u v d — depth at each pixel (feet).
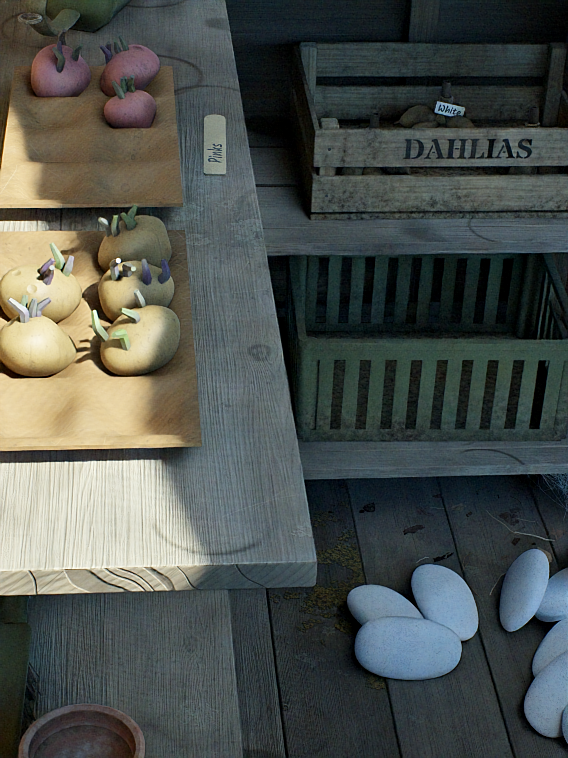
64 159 4.372
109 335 3.437
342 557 7.529
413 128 6.651
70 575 2.980
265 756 6.461
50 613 4.704
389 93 7.573
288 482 3.218
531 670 6.940
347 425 7.470
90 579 2.990
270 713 6.662
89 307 3.636
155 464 3.252
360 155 6.678
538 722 6.585
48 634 4.629
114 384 3.380
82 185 4.162
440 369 8.037
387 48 7.447
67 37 5.167
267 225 6.795
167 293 3.632
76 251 3.877
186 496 3.167
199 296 3.821
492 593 7.356
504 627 7.073
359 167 6.945
